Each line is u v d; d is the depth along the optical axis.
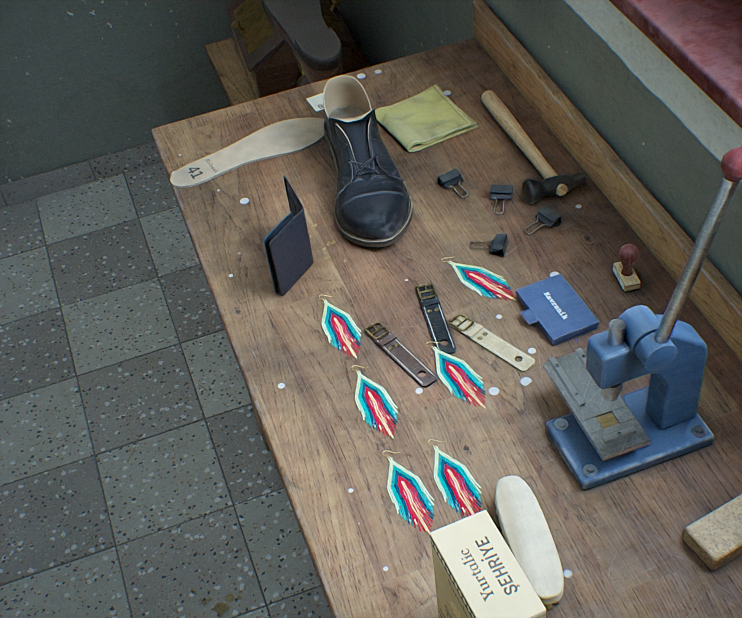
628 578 1.190
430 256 1.564
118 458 2.432
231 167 1.742
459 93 1.824
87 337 2.698
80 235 2.967
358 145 1.623
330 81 1.716
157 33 2.879
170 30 2.885
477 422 1.354
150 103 3.015
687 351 1.200
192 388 2.551
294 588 2.167
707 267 1.400
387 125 1.769
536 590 1.152
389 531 1.260
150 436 2.468
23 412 2.551
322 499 1.299
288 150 1.757
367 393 1.401
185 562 2.232
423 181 1.679
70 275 2.859
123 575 2.227
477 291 1.506
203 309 2.725
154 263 2.859
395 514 1.275
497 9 1.865
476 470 1.306
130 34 2.855
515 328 1.454
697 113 1.343
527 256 1.545
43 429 2.510
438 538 1.051
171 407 2.518
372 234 1.562
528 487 1.241
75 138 3.013
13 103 2.879
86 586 2.216
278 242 1.475
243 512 2.301
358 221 1.570
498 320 1.467
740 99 1.196
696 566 1.192
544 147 1.706
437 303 1.493
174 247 2.894
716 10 1.318
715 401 1.340
